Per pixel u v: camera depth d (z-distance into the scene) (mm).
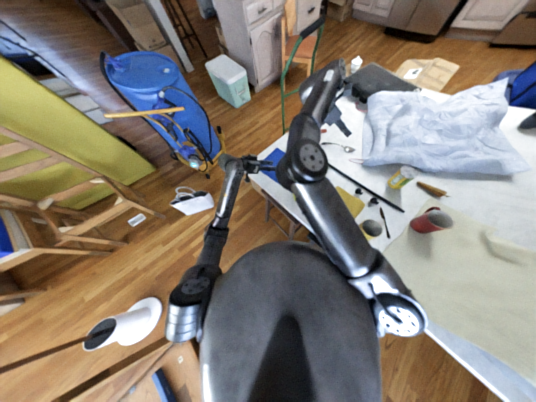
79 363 1387
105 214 1434
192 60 3253
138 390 1279
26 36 3307
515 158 872
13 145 1297
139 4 2492
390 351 1302
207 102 2751
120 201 1469
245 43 2329
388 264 342
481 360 600
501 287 616
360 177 918
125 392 1239
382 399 1216
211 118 2584
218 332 321
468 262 695
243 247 1668
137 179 2076
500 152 898
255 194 1947
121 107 2688
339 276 360
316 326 316
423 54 2939
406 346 1315
